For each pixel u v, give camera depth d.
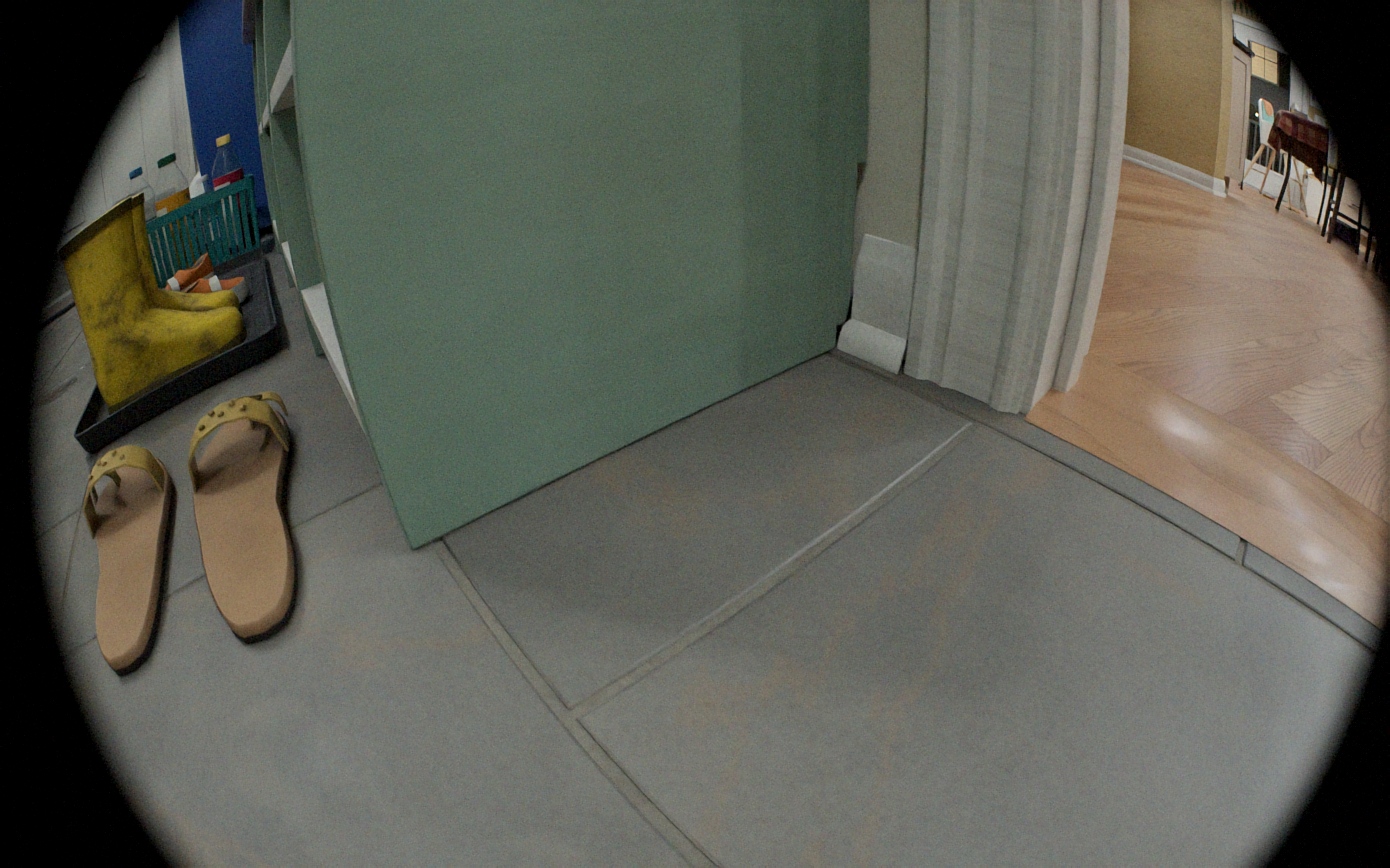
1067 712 0.209
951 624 0.254
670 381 0.371
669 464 0.355
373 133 0.196
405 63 0.190
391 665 0.235
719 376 0.398
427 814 0.179
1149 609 0.247
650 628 0.259
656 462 0.357
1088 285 0.361
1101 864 0.150
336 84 0.175
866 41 0.353
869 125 0.395
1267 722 0.175
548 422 0.322
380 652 0.240
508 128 0.236
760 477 0.344
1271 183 4.311
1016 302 0.356
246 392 0.453
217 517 0.289
